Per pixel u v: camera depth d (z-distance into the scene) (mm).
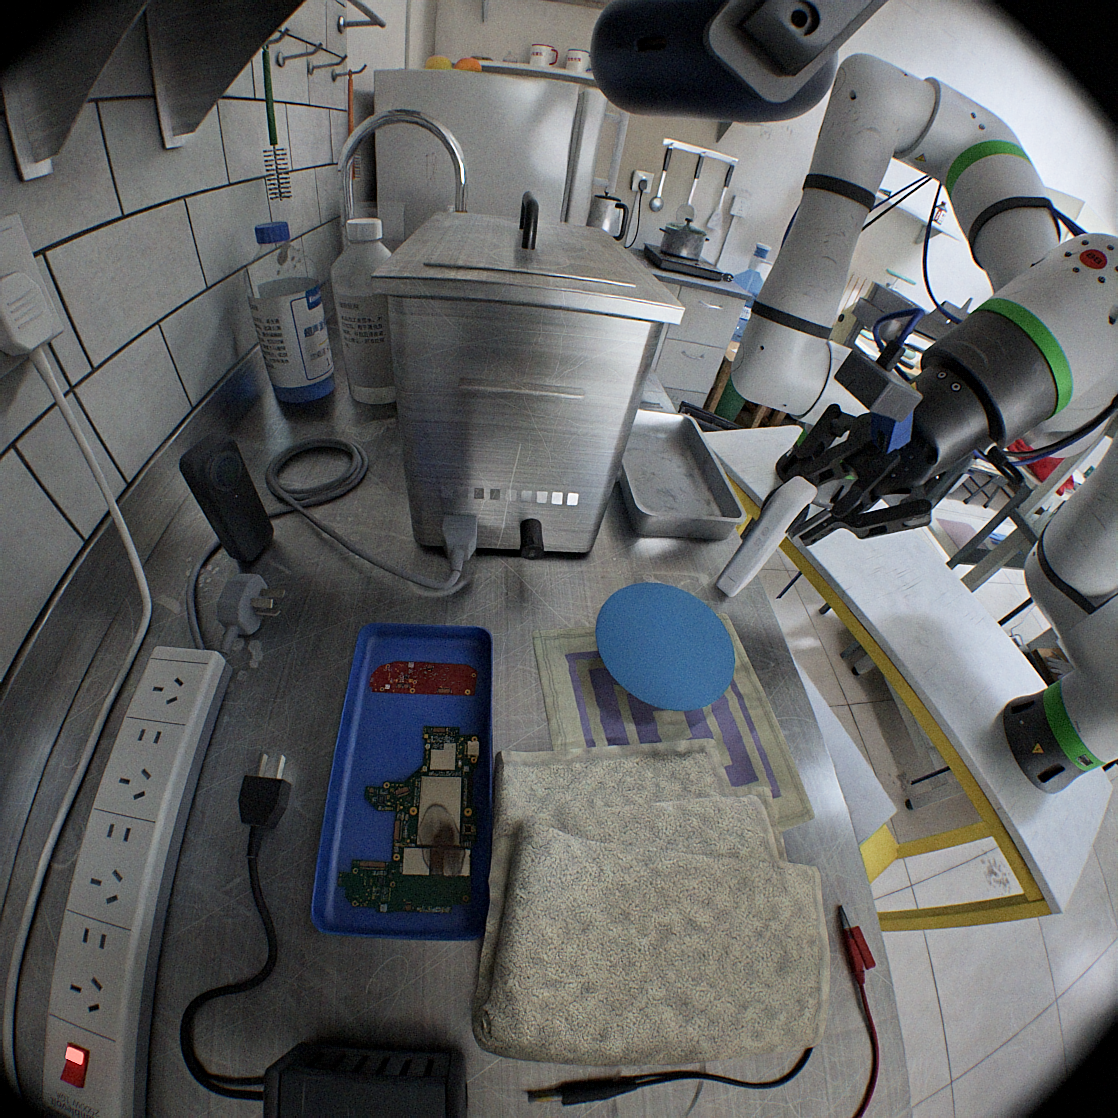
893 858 779
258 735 262
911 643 527
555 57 1183
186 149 277
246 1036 152
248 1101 129
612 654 308
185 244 322
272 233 372
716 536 432
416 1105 119
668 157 1483
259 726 266
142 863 176
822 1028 166
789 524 312
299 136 472
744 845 233
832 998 189
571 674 322
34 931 148
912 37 887
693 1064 168
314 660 303
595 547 411
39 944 144
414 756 268
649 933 196
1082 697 343
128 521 309
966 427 235
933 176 370
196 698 242
